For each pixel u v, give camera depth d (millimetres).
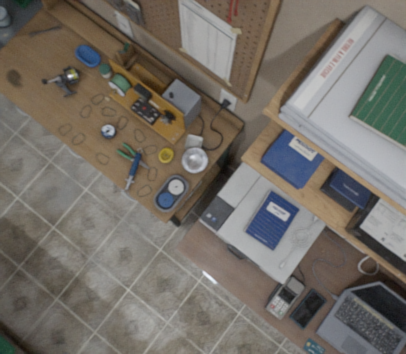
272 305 1454
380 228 992
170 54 1407
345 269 1522
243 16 866
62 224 2290
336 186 930
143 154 1494
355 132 592
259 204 1403
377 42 623
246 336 2175
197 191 2167
